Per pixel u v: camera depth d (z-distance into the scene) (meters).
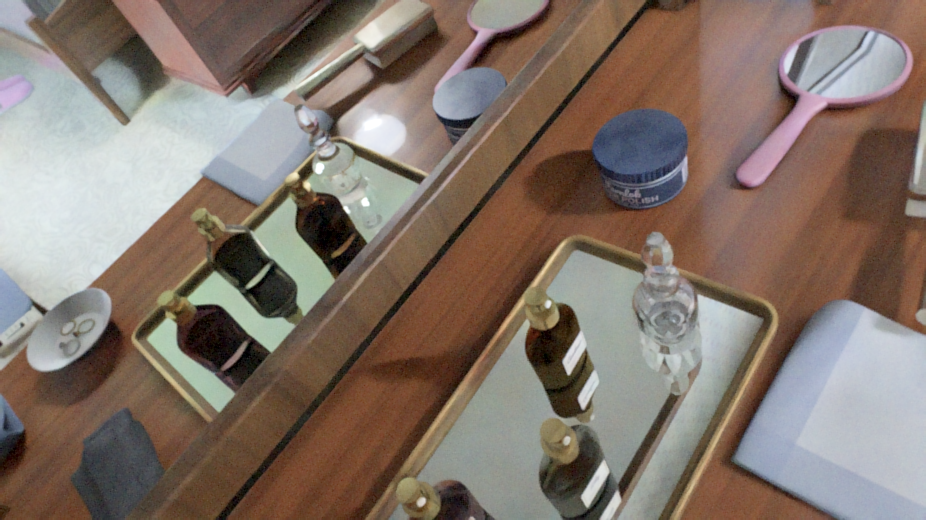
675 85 0.731
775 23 0.740
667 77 0.742
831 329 0.499
